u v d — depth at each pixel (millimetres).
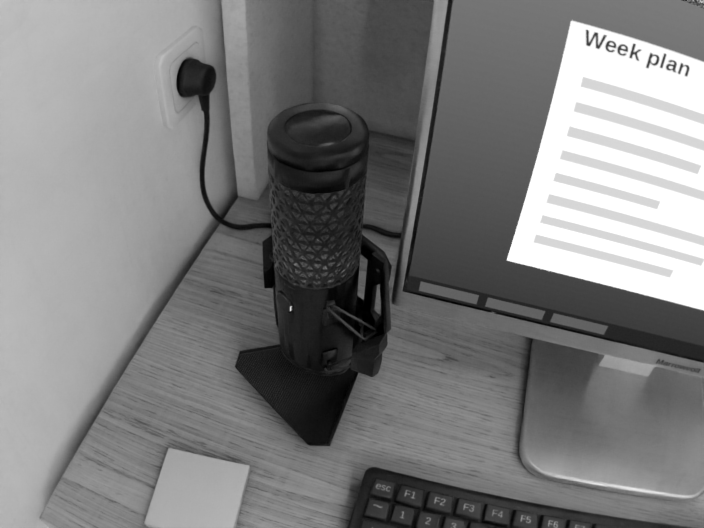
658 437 509
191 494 473
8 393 422
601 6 276
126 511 465
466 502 459
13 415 433
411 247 428
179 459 495
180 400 546
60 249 456
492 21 303
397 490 473
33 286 431
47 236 435
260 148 702
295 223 374
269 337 601
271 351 564
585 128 327
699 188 324
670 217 344
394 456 514
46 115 394
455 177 378
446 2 304
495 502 463
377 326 458
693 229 344
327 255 396
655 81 292
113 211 522
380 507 457
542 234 386
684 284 373
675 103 296
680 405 533
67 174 440
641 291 390
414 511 455
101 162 482
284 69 704
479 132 352
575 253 387
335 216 369
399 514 453
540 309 429
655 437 509
